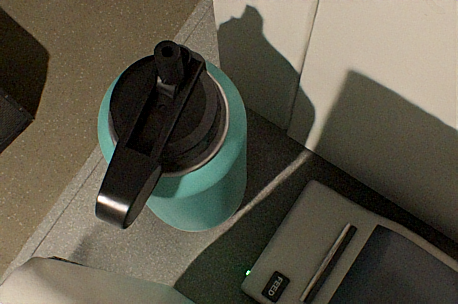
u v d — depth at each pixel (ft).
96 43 5.320
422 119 1.282
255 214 2.017
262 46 1.451
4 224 5.043
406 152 1.497
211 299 1.970
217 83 1.319
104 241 2.011
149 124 1.228
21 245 5.008
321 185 1.859
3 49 5.326
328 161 2.045
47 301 0.695
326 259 1.767
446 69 1.054
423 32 0.997
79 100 5.228
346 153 1.783
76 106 5.218
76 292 0.711
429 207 1.766
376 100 1.334
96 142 5.156
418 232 1.996
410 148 1.460
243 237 2.004
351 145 1.695
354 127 1.558
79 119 5.196
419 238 1.716
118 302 0.751
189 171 1.287
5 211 5.063
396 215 2.007
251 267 1.986
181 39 2.137
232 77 1.797
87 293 0.717
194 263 1.992
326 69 1.348
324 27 1.182
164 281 1.983
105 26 5.348
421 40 1.021
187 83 1.210
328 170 2.040
